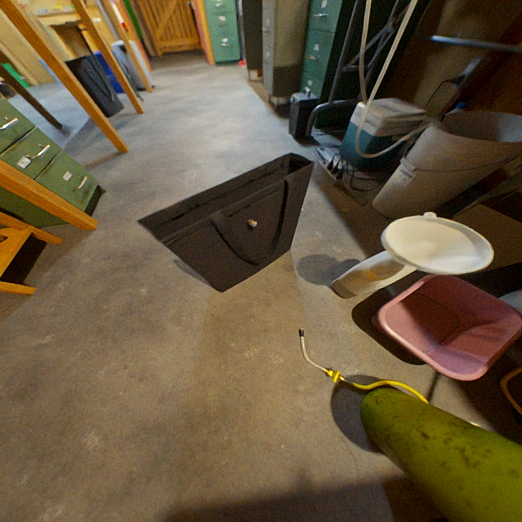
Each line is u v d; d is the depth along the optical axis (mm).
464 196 844
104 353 544
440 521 335
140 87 2370
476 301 490
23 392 498
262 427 428
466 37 799
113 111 1856
